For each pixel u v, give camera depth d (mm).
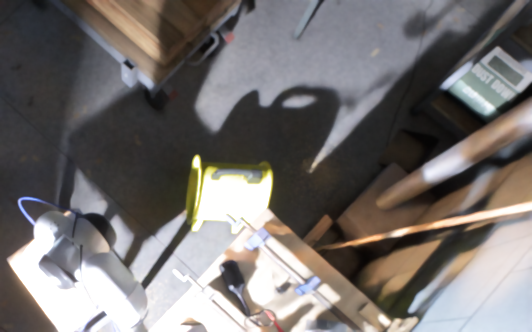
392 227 1936
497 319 943
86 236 738
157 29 1728
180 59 1852
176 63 1850
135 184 2130
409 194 1758
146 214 2112
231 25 2223
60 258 737
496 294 1017
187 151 2148
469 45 2206
